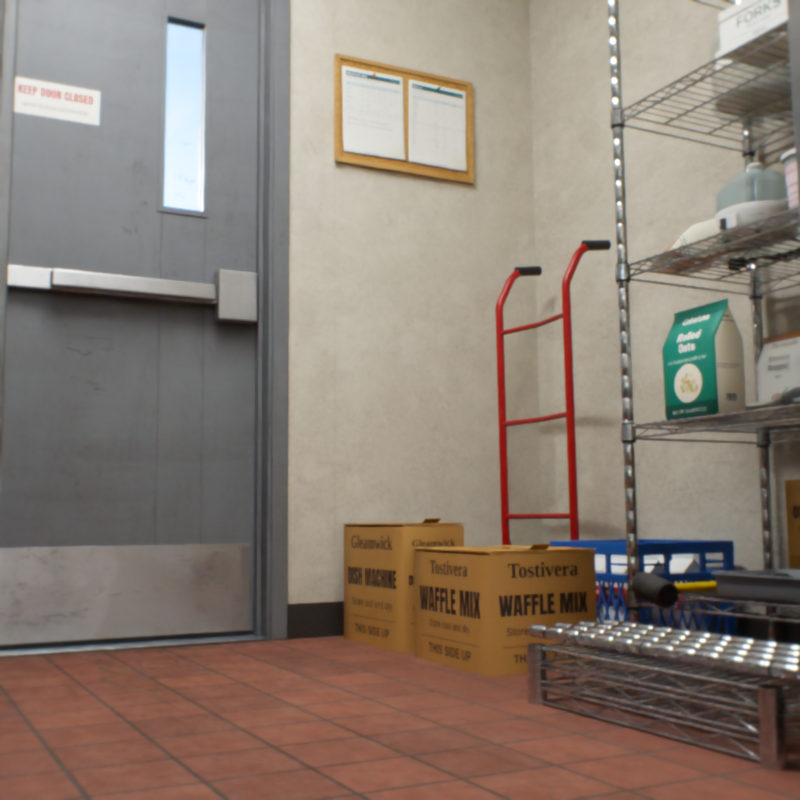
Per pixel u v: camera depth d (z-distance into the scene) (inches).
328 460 119.79
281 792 50.51
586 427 125.29
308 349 120.09
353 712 71.24
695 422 88.57
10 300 108.14
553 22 135.36
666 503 112.04
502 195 135.32
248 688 81.70
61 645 106.74
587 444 124.96
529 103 139.01
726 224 83.08
